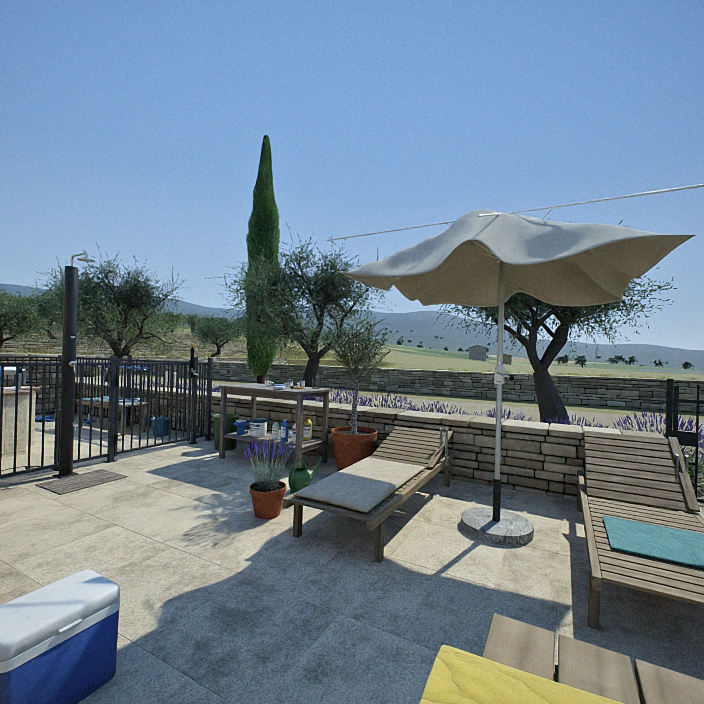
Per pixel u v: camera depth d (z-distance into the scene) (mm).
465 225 2532
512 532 2630
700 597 1554
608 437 3114
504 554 2462
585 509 2458
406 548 2503
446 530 2782
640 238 1987
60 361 7241
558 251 2014
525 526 2731
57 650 1282
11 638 1188
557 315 7471
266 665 1531
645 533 2093
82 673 1354
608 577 1682
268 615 1825
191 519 2858
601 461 2931
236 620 1785
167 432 5702
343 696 1400
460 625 1790
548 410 7355
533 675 588
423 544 2563
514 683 570
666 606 1970
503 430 3757
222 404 4544
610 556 1866
